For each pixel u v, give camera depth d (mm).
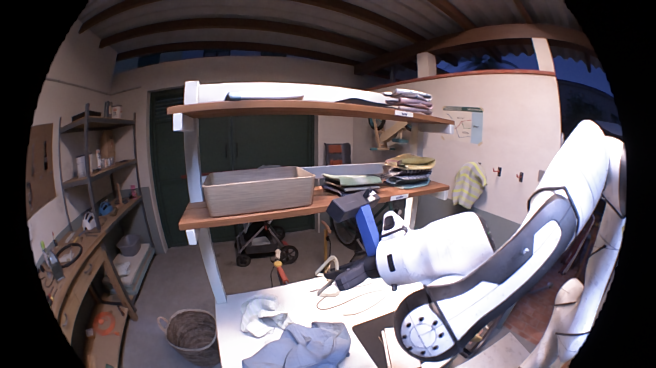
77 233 794
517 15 742
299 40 2323
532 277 124
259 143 2802
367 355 524
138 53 1600
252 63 2334
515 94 1028
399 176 798
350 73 2913
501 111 1182
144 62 4739
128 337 882
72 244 624
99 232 928
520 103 1009
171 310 1425
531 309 1164
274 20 1798
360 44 2211
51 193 510
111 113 1338
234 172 661
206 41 2014
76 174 979
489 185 1380
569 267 1392
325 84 2803
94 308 789
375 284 886
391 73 2482
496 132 1261
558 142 769
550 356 123
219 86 583
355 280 342
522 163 1087
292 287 867
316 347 517
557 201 125
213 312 1552
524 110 992
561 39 416
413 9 1324
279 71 2505
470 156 1524
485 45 1194
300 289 857
